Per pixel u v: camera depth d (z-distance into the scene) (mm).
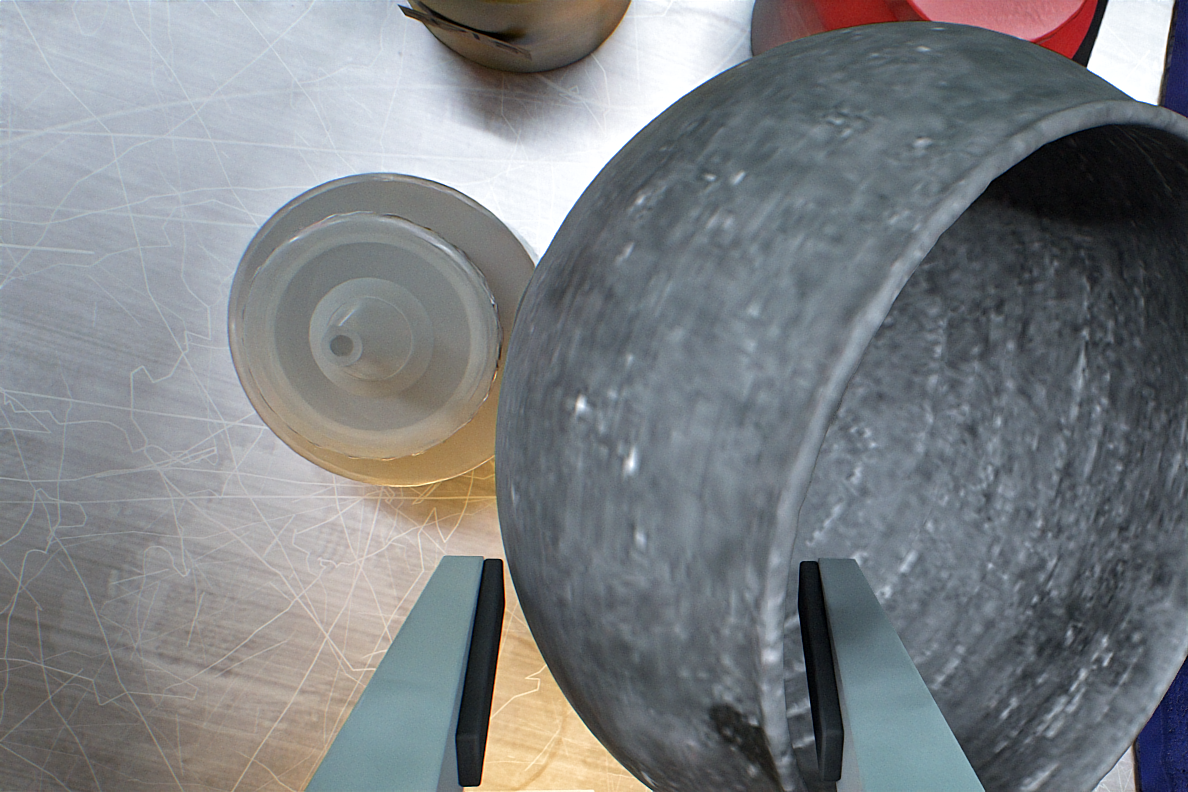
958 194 154
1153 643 223
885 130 161
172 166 456
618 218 165
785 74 168
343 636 487
